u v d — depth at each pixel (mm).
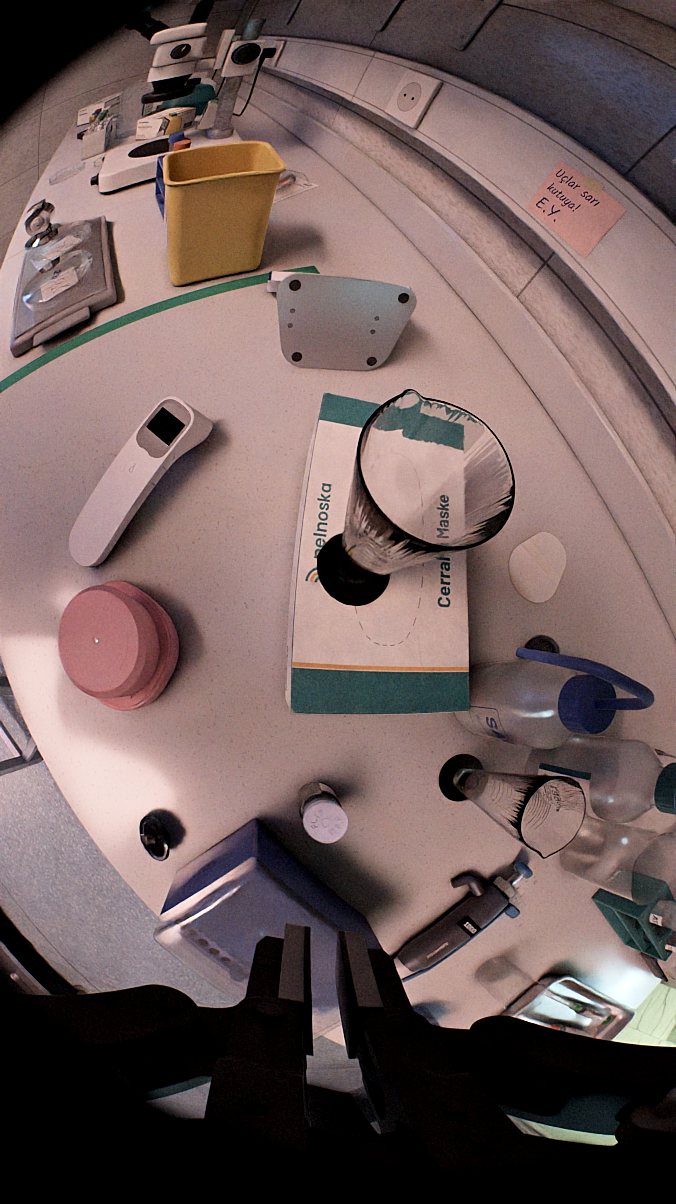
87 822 143
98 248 213
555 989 239
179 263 248
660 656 427
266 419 292
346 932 67
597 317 351
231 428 277
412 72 215
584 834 315
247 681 237
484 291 417
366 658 197
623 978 273
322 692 182
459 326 429
